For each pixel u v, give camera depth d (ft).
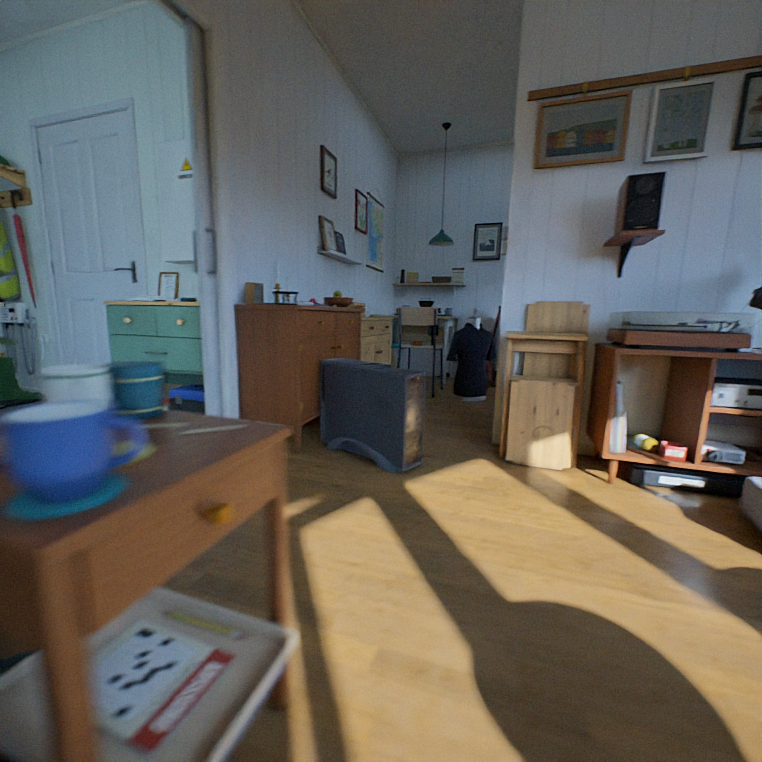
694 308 6.053
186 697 1.791
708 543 4.203
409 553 3.920
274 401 6.555
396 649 2.790
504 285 6.872
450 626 3.006
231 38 6.087
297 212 8.290
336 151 9.838
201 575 3.531
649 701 2.446
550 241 6.560
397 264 15.371
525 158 6.494
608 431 5.463
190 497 1.504
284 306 6.193
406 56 9.156
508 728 2.268
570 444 6.116
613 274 6.336
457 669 2.641
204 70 5.794
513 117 11.843
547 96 6.210
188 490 1.492
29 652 2.629
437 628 2.985
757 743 2.214
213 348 6.387
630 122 5.959
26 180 9.480
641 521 4.635
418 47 8.841
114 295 9.121
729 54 5.475
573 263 6.499
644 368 6.302
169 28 7.569
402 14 7.882
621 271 6.280
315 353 6.834
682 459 5.287
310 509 4.762
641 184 5.302
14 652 2.703
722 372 6.060
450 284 14.267
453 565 3.745
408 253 15.164
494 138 13.256
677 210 5.935
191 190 7.506
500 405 7.243
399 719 2.306
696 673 2.647
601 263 6.367
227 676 1.916
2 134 9.508
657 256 6.106
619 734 2.247
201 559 3.759
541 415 6.281
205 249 6.066
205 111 5.868
